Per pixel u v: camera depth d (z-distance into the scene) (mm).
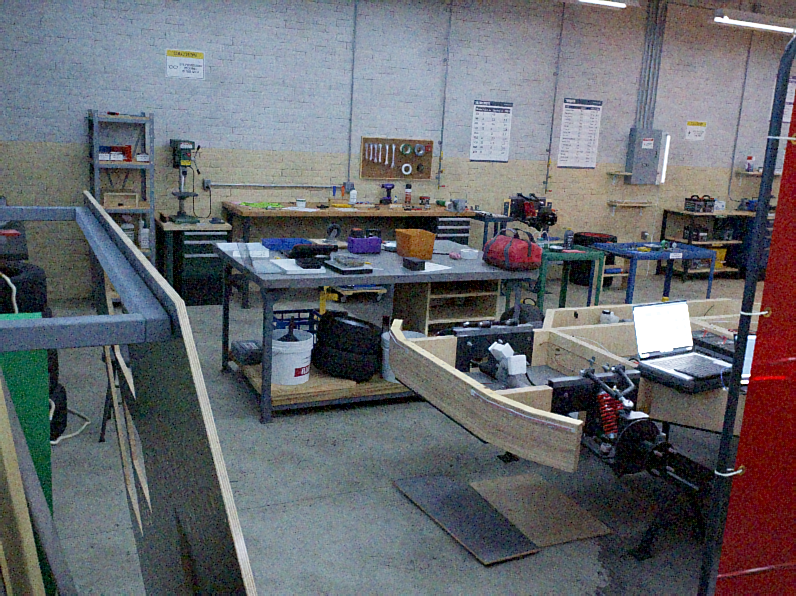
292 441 4372
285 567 3156
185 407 1116
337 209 7525
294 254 4856
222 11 7262
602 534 3537
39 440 2676
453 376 3256
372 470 4071
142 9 6969
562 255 6079
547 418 2837
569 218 9488
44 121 6827
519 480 4015
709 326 4334
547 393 3138
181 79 7237
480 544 3358
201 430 1019
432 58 8267
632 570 3283
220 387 5154
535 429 2869
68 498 3601
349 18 7791
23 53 6648
